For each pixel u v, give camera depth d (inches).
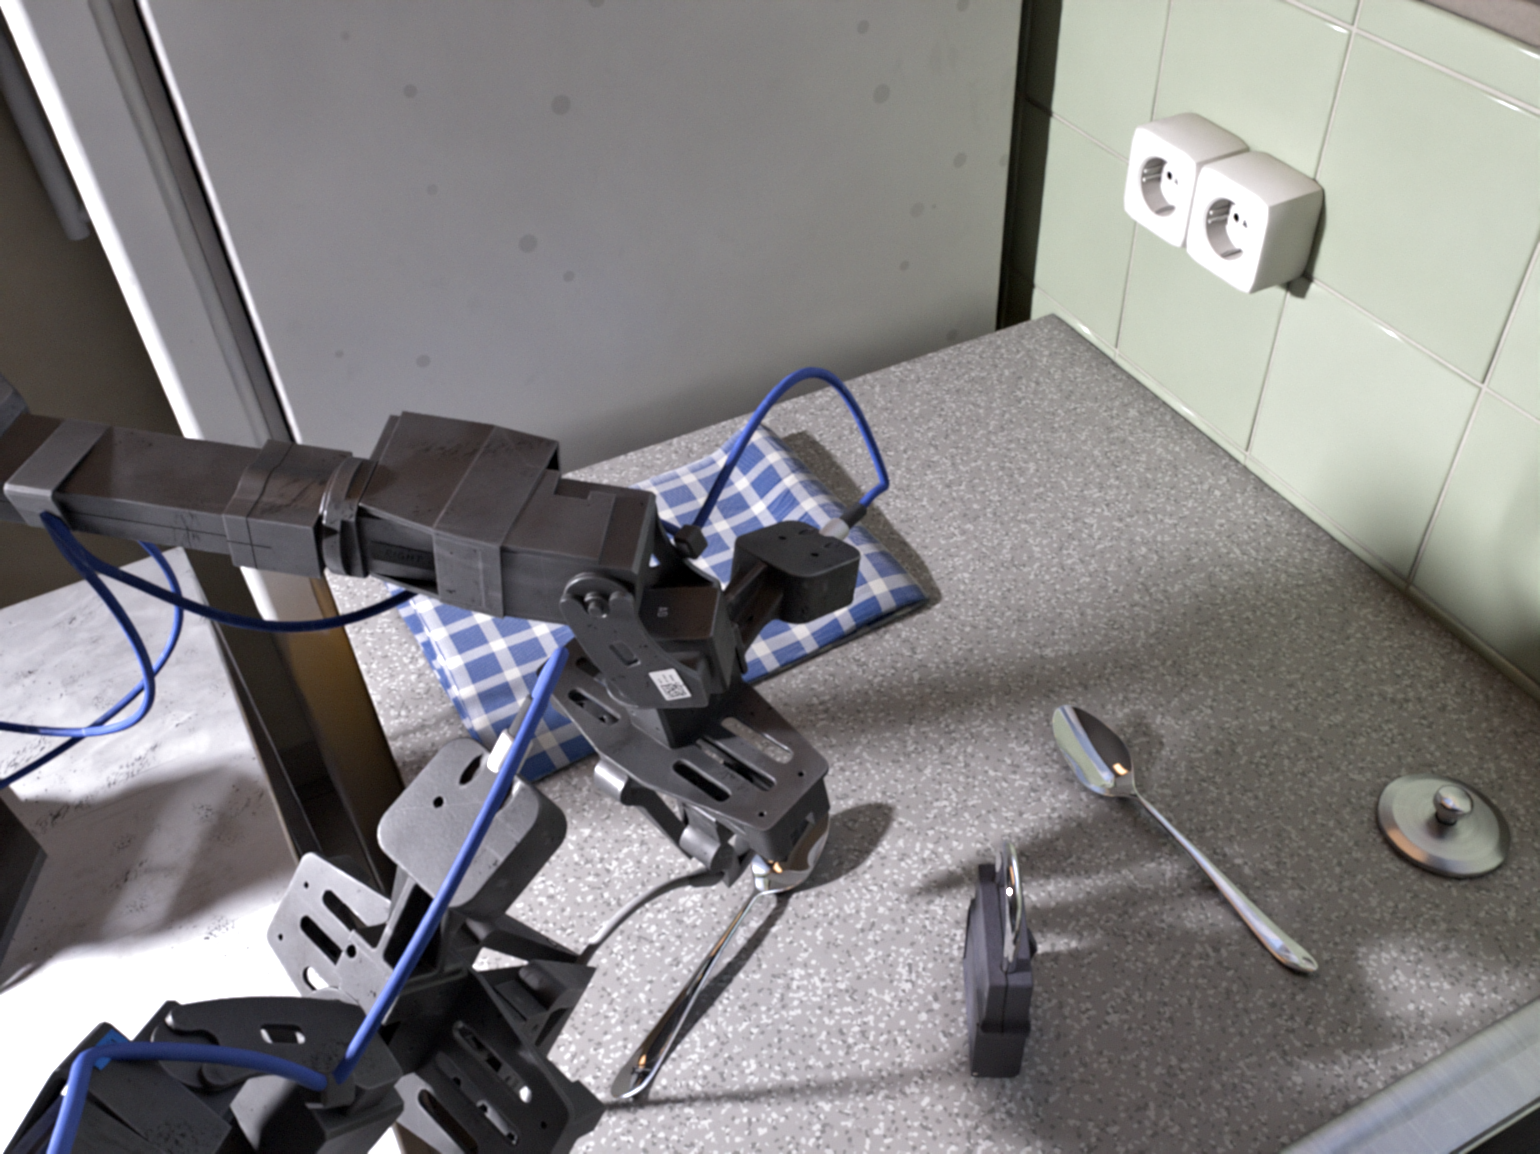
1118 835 29.37
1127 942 27.46
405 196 33.37
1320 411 35.00
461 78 32.24
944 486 38.29
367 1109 16.86
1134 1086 25.25
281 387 34.98
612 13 32.96
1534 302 28.21
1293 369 35.38
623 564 19.48
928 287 43.04
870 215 40.25
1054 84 40.51
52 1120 12.81
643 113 34.93
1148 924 27.74
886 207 40.35
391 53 31.15
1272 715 31.67
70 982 29.52
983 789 30.43
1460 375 30.64
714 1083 25.62
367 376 35.89
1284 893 28.15
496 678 33.12
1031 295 45.59
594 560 19.35
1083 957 27.25
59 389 57.14
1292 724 31.44
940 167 40.36
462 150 33.32
